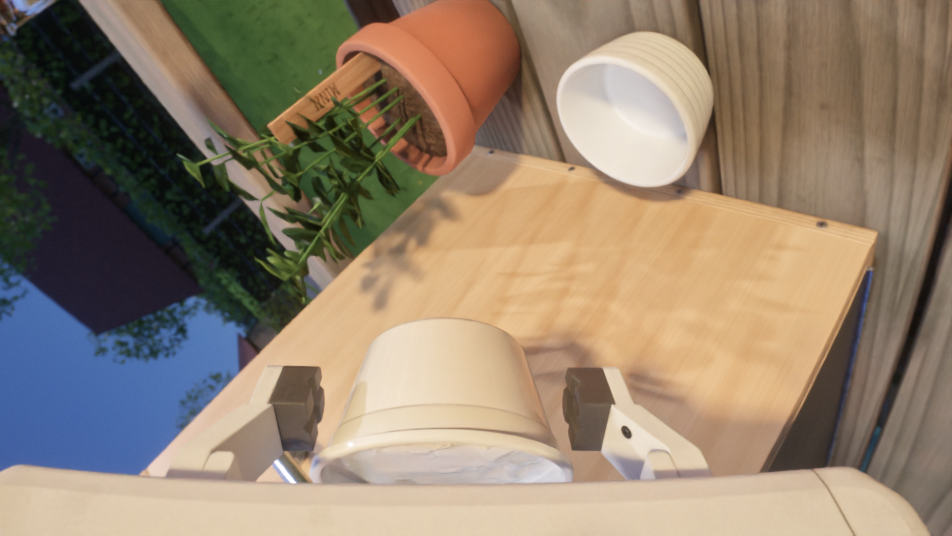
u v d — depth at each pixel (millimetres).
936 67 205
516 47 369
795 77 256
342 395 353
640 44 278
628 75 319
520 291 357
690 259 322
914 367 335
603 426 142
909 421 376
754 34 254
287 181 298
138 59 366
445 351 145
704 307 296
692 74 276
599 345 305
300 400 134
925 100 218
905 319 314
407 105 353
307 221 316
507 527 96
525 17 349
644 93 321
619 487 105
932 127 224
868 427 417
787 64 254
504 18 359
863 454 453
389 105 342
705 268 314
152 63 343
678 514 99
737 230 324
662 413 264
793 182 303
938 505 421
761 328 274
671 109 316
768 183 316
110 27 355
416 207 474
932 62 205
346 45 333
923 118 224
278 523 93
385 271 427
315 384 144
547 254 371
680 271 319
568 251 366
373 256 447
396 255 436
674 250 332
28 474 96
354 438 127
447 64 326
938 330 300
